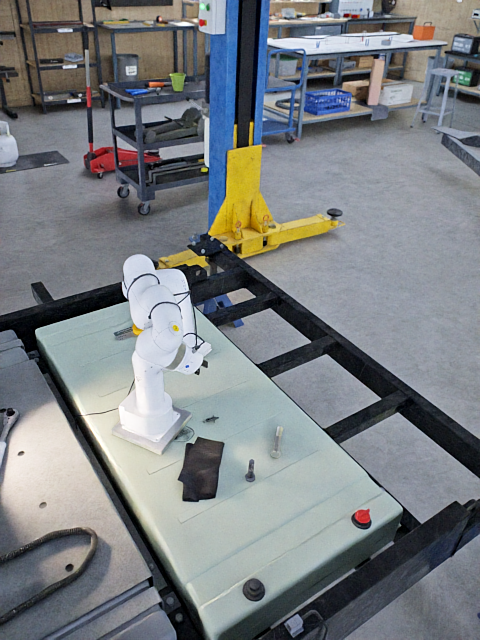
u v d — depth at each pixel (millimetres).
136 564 1273
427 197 4783
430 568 1450
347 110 6276
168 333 1224
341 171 5245
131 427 1589
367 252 3871
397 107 6623
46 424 1623
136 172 4429
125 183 4394
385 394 2000
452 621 1761
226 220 3628
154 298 1262
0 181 4678
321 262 3720
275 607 1265
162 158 5126
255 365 2010
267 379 1836
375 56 8984
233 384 1807
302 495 1456
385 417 1864
